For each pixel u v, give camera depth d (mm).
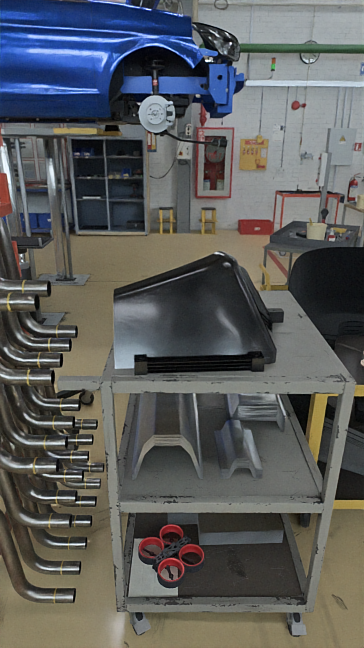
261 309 1369
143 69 3531
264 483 1369
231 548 1667
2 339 1269
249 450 1449
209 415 1706
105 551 1839
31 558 1536
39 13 3080
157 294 1185
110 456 1218
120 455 1477
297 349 1299
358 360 1825
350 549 1856
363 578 1733
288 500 1297
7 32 3113
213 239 7658
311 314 2051
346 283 2187
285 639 1519
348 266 2170
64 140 7821
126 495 1319
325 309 2132
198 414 1712
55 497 1495
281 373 1164
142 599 1474
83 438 1787
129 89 3573
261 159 7971
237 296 1200
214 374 1157
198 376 1150
